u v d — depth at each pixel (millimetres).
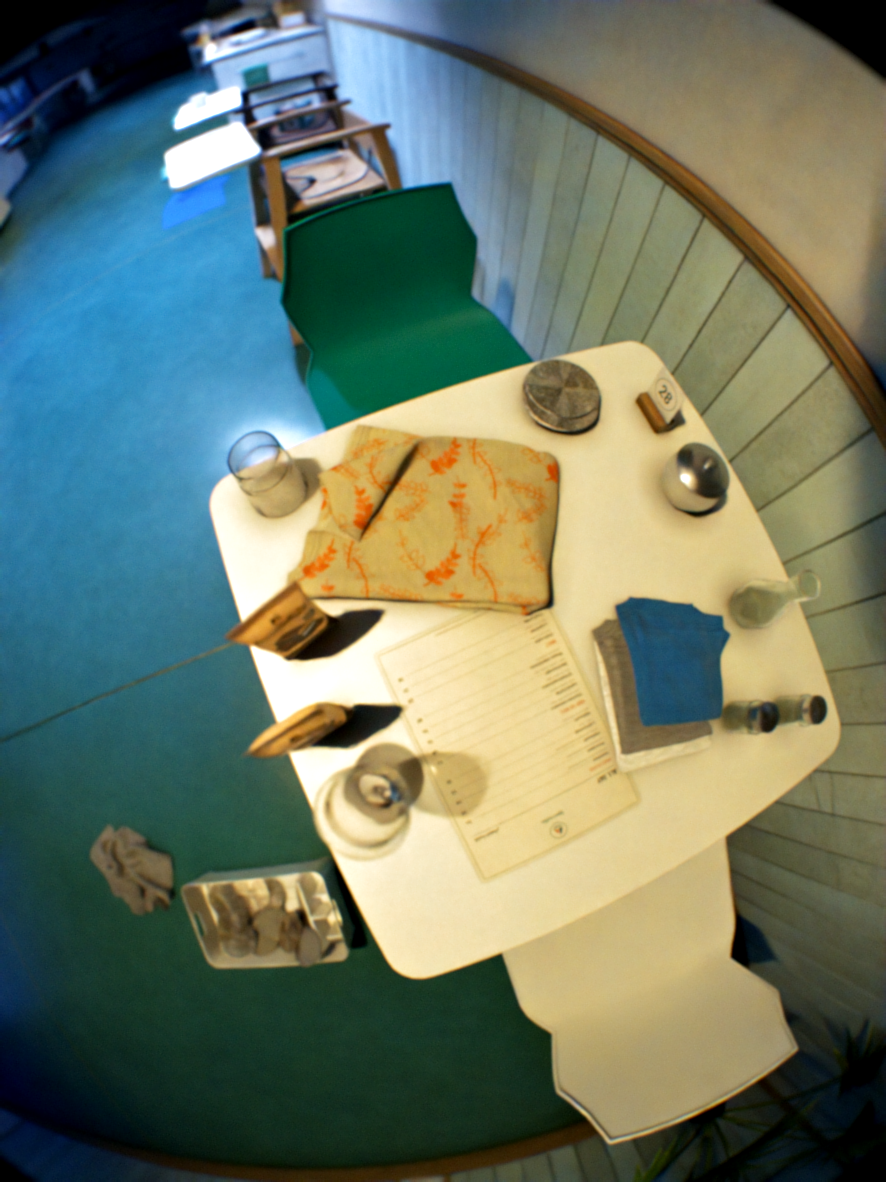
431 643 551
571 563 568
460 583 549
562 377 596
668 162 411
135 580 1345
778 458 559
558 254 837
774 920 836
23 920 1101
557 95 476
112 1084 944
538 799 515
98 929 1117
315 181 1047
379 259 788
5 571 1366
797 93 163
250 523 584
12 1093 804
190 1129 914
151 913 1140
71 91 2976
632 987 690
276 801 1218
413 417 609
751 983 562
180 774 1231
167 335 1546
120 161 2084
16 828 1179
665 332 672
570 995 697
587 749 525
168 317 1569
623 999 675
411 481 579
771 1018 453
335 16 806
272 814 1211
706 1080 406
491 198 942
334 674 547
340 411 921
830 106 142
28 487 1432
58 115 2874
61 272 1735
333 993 1099
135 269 1667
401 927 488
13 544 1386
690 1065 455
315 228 661
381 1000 1094
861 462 410
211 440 1433
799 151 233
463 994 1097
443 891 497
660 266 589
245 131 813
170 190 1843
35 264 1801
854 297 306
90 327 1595
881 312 282
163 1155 827
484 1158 878
